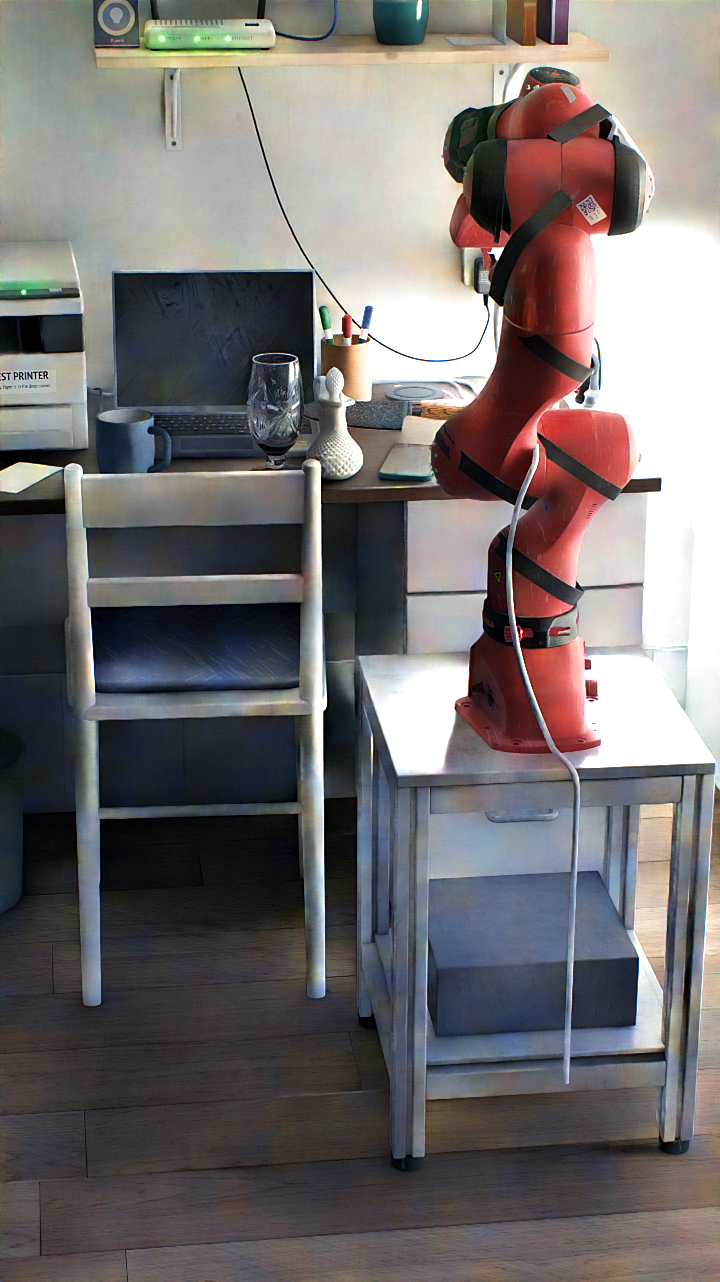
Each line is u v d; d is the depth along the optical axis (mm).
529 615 2978
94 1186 3040
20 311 3381
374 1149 3121
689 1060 3060
